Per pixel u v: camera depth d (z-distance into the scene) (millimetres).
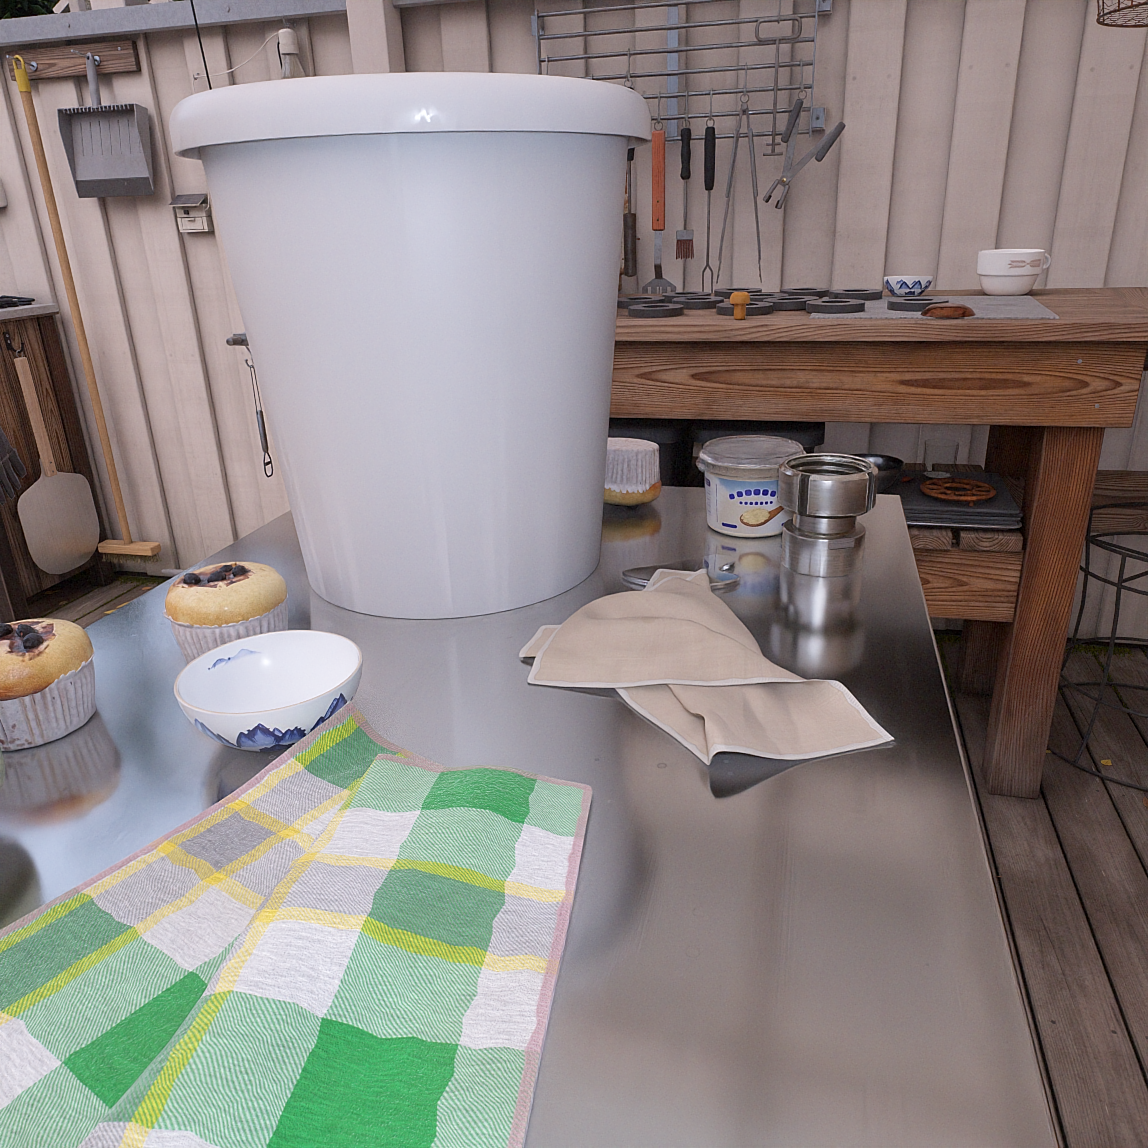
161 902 365
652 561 709
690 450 2002
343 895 343
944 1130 269
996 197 2034
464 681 537
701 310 1738
